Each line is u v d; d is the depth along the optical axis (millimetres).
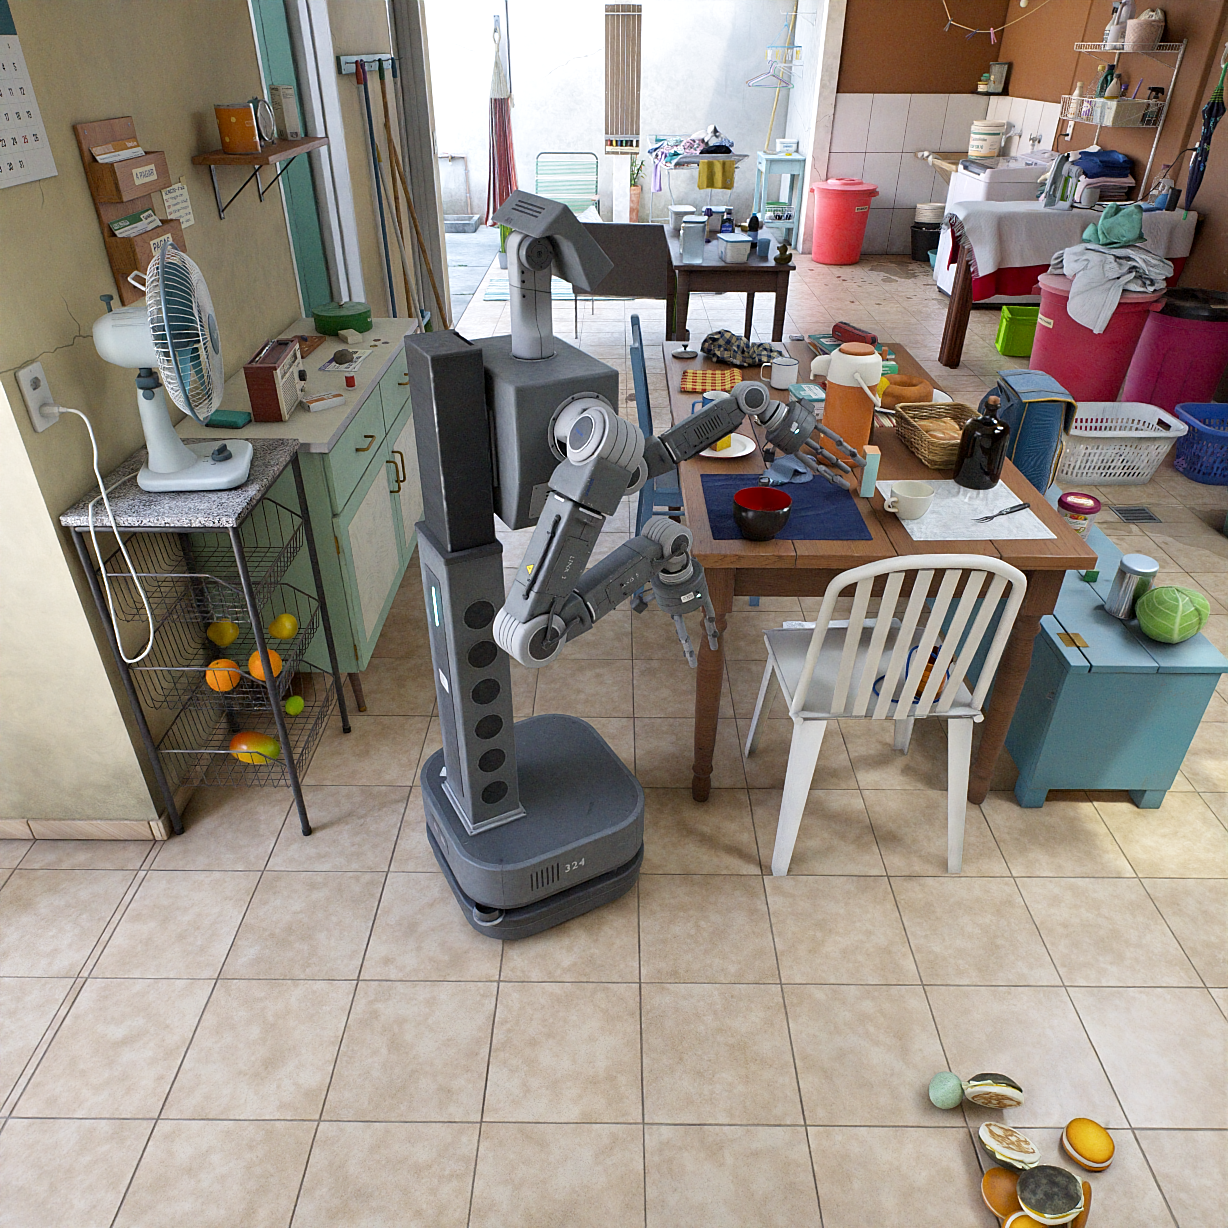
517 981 1932
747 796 2403
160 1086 1734
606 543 3608
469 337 6094
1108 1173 1605
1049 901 2113
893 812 2355
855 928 2047
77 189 1878
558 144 9368
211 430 2260
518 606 1475
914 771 2487
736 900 2112
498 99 7951
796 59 8150
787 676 2127
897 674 1906
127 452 2077
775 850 2170
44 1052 1792
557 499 1445
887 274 7773
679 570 1652
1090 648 2173
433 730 2629
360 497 2518
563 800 2020
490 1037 1821
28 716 2063
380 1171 1605
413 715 2688
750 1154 1631
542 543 1458
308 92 3589
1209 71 4919
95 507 1842
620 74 7941
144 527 1826
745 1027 1841
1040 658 2268
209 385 1794
